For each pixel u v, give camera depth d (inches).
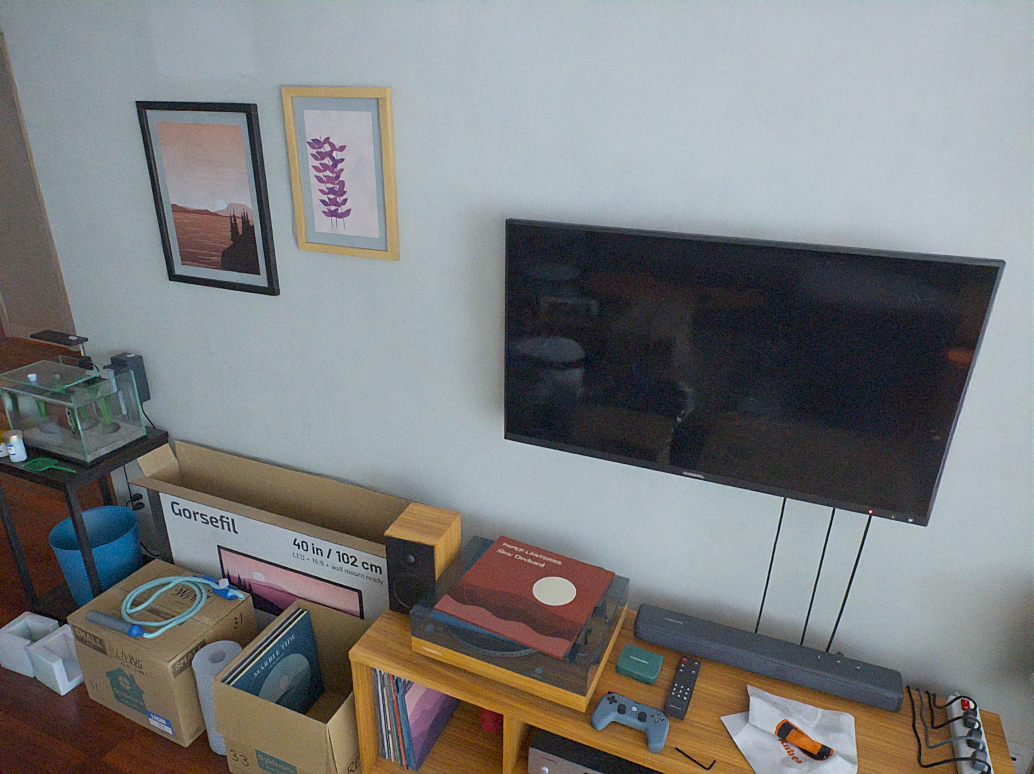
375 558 76.14
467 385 71.63
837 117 50.49
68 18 75.04
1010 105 46.38
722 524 65.83
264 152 71.24
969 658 61.02
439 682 60.95
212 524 85.50
